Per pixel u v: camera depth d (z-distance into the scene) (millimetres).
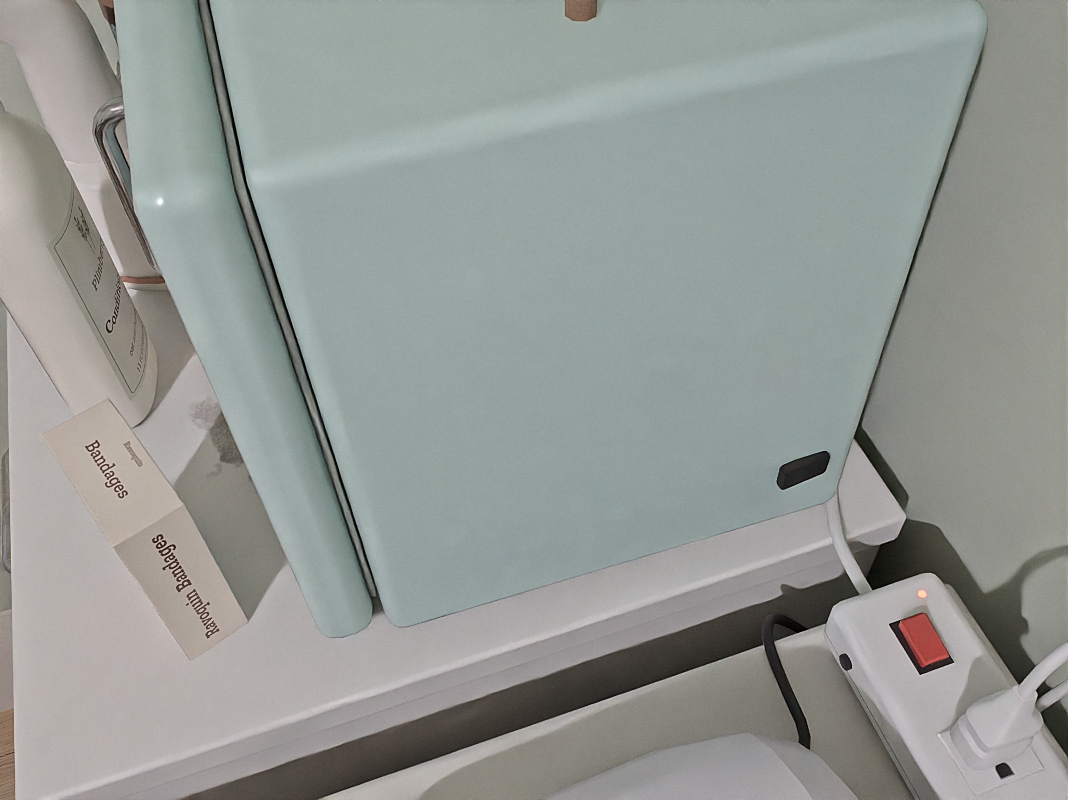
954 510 503
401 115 278
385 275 303
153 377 563
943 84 314
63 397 529
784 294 366
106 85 559
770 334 381
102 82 556
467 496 400
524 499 413
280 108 282
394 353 329
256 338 308
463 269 311
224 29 312
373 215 285
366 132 274
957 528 505
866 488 513
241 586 491
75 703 458
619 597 480
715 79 288
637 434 403
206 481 530
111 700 458
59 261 464
